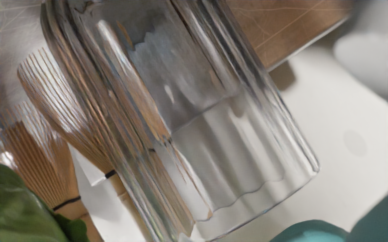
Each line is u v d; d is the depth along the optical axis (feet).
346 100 0.895
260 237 1.311
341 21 0.766
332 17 0.771
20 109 1.244
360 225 0.167
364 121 0.884
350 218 1.018
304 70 0.941
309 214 1.114
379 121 0.859
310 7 0.795
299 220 1.151
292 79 0.975
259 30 0.905
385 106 0.836
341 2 0.747
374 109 0.856
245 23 0.925
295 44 0.853
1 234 0.621
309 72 0.934
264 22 0.887
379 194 0.930
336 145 0.961
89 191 2.250
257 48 0.929
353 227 0.173
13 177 0.767
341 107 0.911
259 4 0.877
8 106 1.156
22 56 0.891
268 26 0.883
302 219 1.141
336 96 0.908
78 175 2.274
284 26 0.854
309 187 1.074
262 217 1.264
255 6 0.887
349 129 0.918
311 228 0.381
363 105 0.870
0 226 0.632
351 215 1.011
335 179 1.003
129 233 2.080
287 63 0.967
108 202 2.116
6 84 0.992
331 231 0.379
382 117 0.850
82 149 0.927
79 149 0.937
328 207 1.055
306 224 0.387
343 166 0.970
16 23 0.743
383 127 0.858
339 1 0.749
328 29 0.789
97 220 2.344
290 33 0.851
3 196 0.691
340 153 0.961
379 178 0.913
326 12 0.776
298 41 0.845
